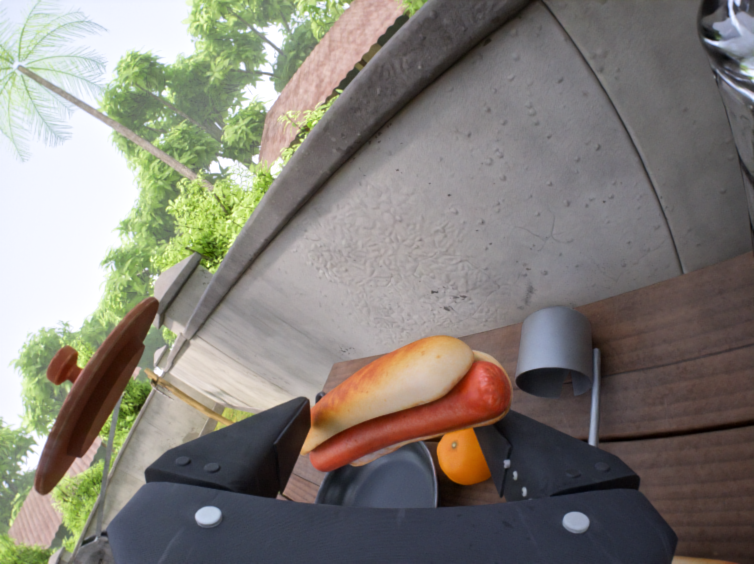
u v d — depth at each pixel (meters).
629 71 0.193
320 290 0.649
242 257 0.613
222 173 14.271
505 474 0.097
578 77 0.219
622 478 0.067
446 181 0.360
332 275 0.592
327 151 0.356
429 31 0.220
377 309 0.633
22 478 9.312
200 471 0.075
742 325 0.159
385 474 0.367
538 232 0.368
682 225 0.272
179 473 0.072
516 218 0.365
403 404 0.107
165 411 3.899
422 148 0.337
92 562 1.128
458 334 0.608
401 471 0.352
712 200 0.234
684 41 0.152
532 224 0.362
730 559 0.092
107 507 2.931
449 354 0.103
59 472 0.191
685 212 0.259
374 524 0.056
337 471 0.395
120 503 3.061
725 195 0.222
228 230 3.561
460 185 0.358
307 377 1.208
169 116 14.125
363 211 0.442
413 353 0.112
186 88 12.486
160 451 3.667
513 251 0.406
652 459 0.169
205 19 10.154
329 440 0.157
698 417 0.158
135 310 0.234
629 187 0.274
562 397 0.265
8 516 6.980
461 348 0.106
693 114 0.189
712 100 0.172
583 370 0.223
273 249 0.590
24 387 9.652
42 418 9.287
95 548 1.176
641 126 0.222
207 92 13.427
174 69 11.636
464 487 0.282
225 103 15.320
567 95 0.236
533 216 0.353
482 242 0.413
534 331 0.260
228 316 0.984
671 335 0.209
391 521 0.057
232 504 0.058
